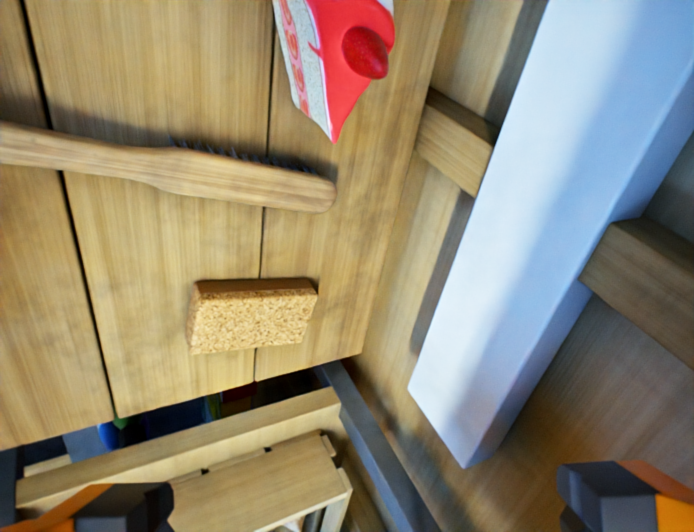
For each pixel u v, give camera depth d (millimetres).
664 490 72
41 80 287
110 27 265
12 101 265
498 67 378
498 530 470
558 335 341
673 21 224
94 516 74
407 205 521
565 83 279
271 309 420
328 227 431
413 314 545
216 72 306
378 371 644
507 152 326
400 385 597
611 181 263
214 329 403
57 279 341
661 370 301
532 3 341
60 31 256
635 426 322
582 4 262
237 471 540
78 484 461
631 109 248
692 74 224
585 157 275
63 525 72
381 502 702
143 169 285
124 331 397
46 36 255
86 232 330
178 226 360
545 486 405
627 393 324
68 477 465
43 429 421
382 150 406
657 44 232
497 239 347
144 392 450
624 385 325
